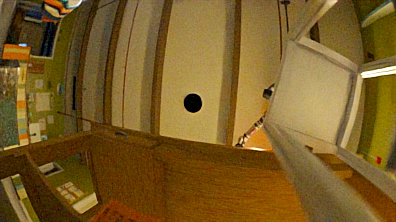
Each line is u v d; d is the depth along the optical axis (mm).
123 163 648
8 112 505
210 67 2999
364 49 2039
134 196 657
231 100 2748
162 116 3327
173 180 710
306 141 492
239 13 2552
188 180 691
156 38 3211
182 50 3097
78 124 3913
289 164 209
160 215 679
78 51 3974
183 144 679
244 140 1154
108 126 781
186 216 718
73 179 3107
